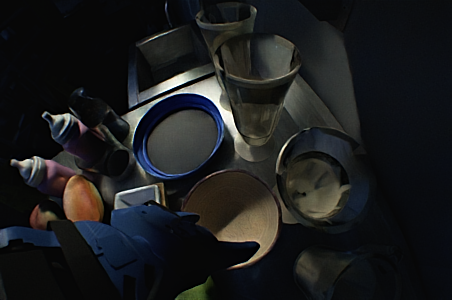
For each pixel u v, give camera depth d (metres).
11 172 0.848
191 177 0.301
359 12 0.123
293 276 0.221
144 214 0.099
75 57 2.114
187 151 0.316
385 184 0.184
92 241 0.062
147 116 0.335
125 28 2.573
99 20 2.699
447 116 0.084
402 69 0.112
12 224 1.144
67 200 0.239
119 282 0.053
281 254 0.237
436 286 0.104
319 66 0.228
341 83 0.202
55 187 0.254
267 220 0.229
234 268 0.171
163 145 0.326
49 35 1.519
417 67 0.096
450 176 0.091
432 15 0.062
